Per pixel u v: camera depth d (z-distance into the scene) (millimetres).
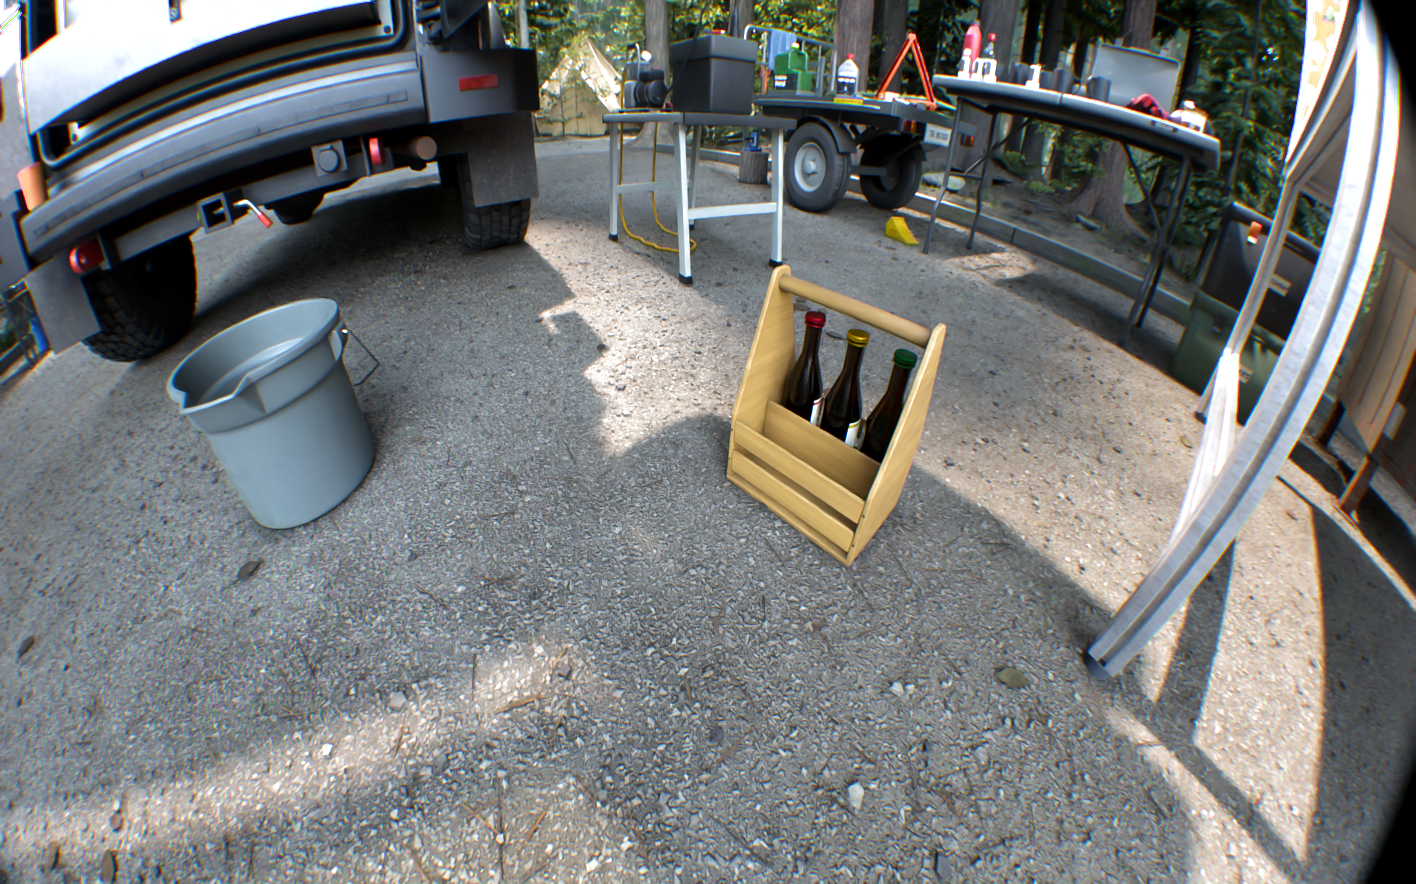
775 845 333
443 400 881
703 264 1599
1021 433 826
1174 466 741
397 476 698
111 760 261
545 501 667
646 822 352
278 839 283
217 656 411
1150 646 437
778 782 379
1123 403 949
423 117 897
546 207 2562
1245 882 177
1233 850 209
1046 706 406
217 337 555
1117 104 1091
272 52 749
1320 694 279
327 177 925
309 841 291
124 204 556
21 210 359
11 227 339
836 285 1473
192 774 297
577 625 510
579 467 729
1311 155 293
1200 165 1030
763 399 683
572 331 1135
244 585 500
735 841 340
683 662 478
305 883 262
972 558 583
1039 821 316
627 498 676
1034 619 497
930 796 355
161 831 238
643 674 466
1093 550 578
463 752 387
